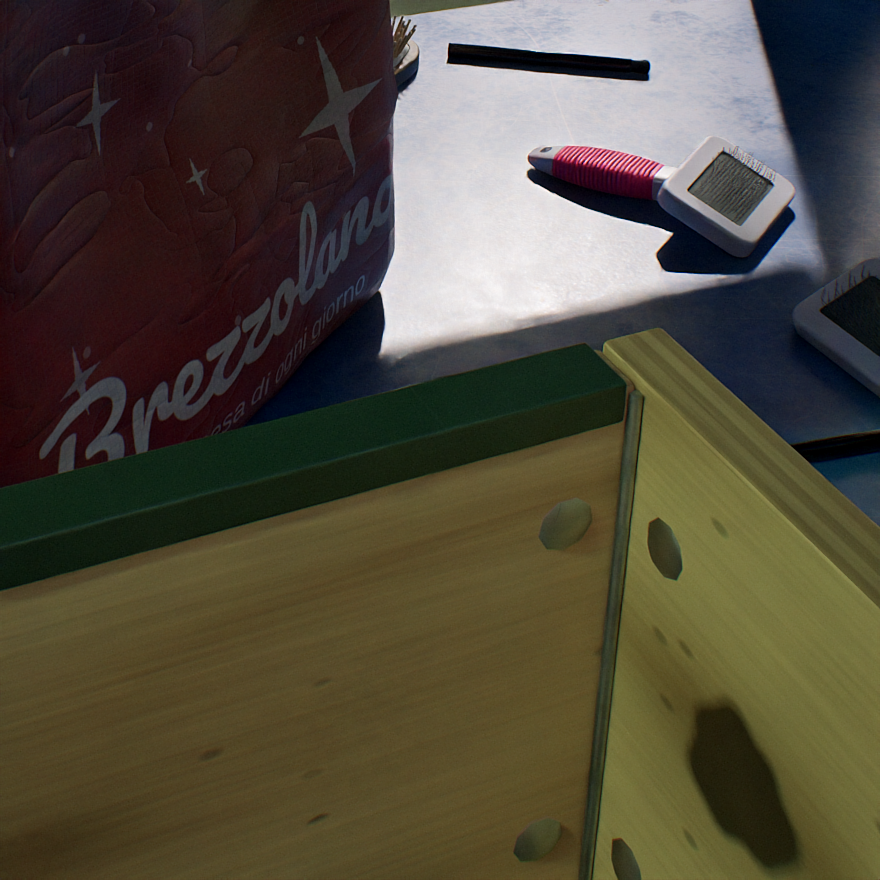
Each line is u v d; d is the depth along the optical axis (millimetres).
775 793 417
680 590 442
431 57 1240
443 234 1019
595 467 449
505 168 1093
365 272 911
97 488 399
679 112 1169
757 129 1149
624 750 484
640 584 460
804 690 399
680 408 431
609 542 463
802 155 1117
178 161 761
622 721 482
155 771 428
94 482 401
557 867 511
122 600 402
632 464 450
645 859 483
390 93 902
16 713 403
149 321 737
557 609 466
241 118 802
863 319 914
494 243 1011
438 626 449
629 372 447
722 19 1311
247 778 443
